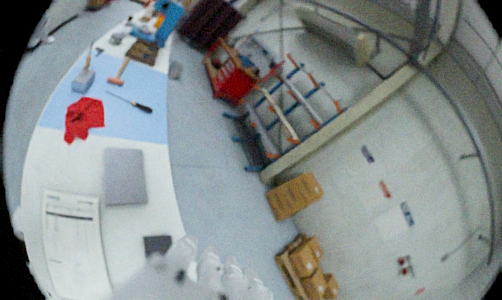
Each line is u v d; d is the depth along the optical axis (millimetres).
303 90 2597
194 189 1435
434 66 1122
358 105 1675
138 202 332
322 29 1964
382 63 1731
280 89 2841
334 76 2251
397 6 1166
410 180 1464
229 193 1784
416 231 1268
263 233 1782
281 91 2823
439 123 1190
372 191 1792
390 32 1543
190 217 1217
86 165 239
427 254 1034
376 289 1380
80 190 197
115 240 224
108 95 382
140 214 327
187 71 2663
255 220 1828
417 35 722
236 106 3502
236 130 2827
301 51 2667
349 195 1994
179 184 1328
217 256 87
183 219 1151
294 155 2176
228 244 1331
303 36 2655
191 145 1743
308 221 2321
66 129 189
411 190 1436
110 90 396
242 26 4069
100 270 135
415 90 1422
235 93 3043
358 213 1871
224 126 2583
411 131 1495
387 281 1319
